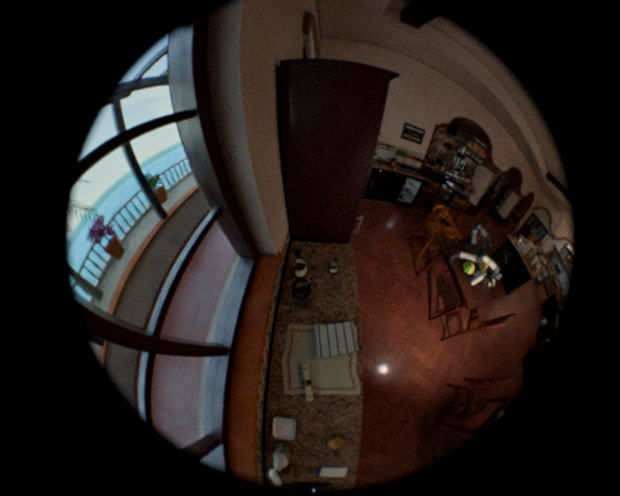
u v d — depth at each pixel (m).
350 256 1.022
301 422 0.307
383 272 1.932
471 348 0.946
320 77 0.341
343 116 0.474
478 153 1.758
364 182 0.731
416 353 1.123
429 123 1.954
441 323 1.336
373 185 2.870
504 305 1.218
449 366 0.885
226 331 0.442
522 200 2.506
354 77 0.331
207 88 0.168
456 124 3.215
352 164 0.655
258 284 0.654
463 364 0.827
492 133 1.349
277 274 0.784
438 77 1.045
